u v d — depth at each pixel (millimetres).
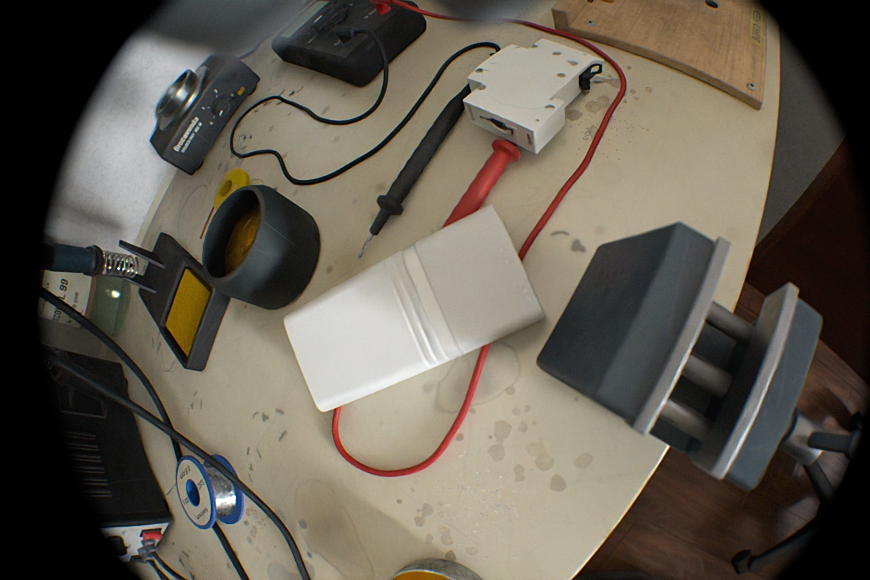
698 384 121
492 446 175
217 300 243
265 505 189
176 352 242
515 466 169
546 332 179
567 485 159
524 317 150
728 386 113
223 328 252
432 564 158
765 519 606
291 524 198
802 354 77
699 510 689
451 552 167
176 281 264
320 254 233
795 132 304
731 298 152
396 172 229
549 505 159
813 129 272
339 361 167
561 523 155
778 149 357
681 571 655
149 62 258
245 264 185
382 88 234
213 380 246
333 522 190
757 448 77
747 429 79
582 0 201
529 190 198
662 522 716
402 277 161
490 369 184
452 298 156
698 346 135
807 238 465
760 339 92
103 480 184
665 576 667
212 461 170
